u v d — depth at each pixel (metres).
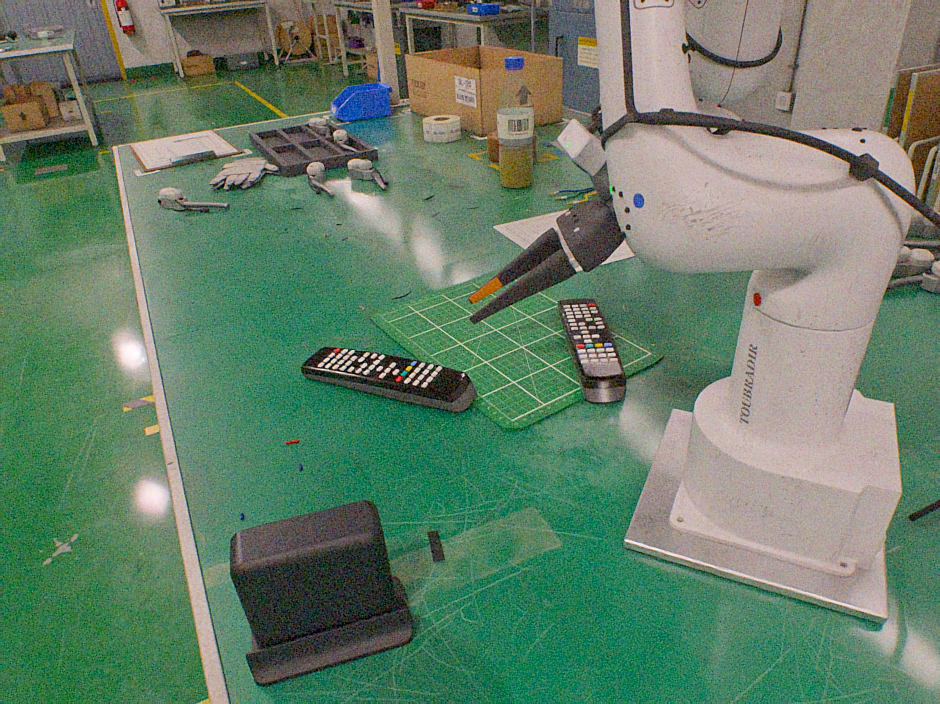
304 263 0.979
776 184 0.348
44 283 2.959
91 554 1.564
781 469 0.436
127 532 1.621
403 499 0.550
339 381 0.687
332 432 0.631
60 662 1.318
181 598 1.444
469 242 1.015
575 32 3.696
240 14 8.644
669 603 0.451
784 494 0.439
